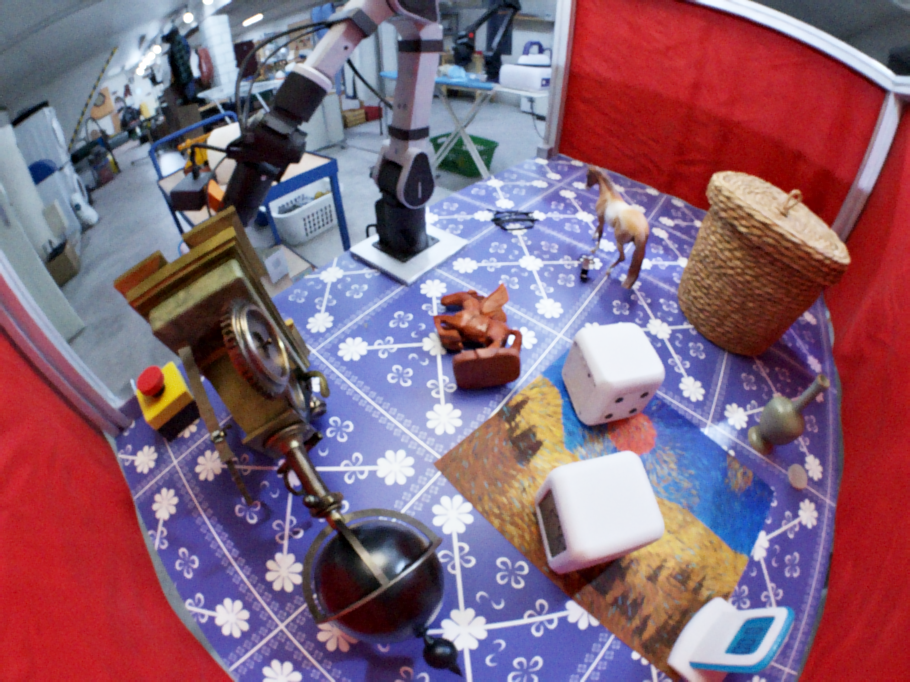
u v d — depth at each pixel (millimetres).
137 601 190
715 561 272
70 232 2600
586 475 268
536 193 806
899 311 280
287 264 1652
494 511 333
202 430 382
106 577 174
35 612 70
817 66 373
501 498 342
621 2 598
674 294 563
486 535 317
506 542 312
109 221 2846
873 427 276
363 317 517
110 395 355
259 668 211
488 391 433
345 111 4189
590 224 712
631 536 230
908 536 125
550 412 411
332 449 378
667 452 367
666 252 654
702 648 197
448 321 468
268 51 7965
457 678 222
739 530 290
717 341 474
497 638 248
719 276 431
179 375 380
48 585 100
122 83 6399
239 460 360
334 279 580
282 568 284
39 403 212
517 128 3997
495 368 409
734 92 570
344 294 553
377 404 419
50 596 94
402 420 405
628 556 292
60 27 1031
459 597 276
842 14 850
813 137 484
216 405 409
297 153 369
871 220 405
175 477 335
